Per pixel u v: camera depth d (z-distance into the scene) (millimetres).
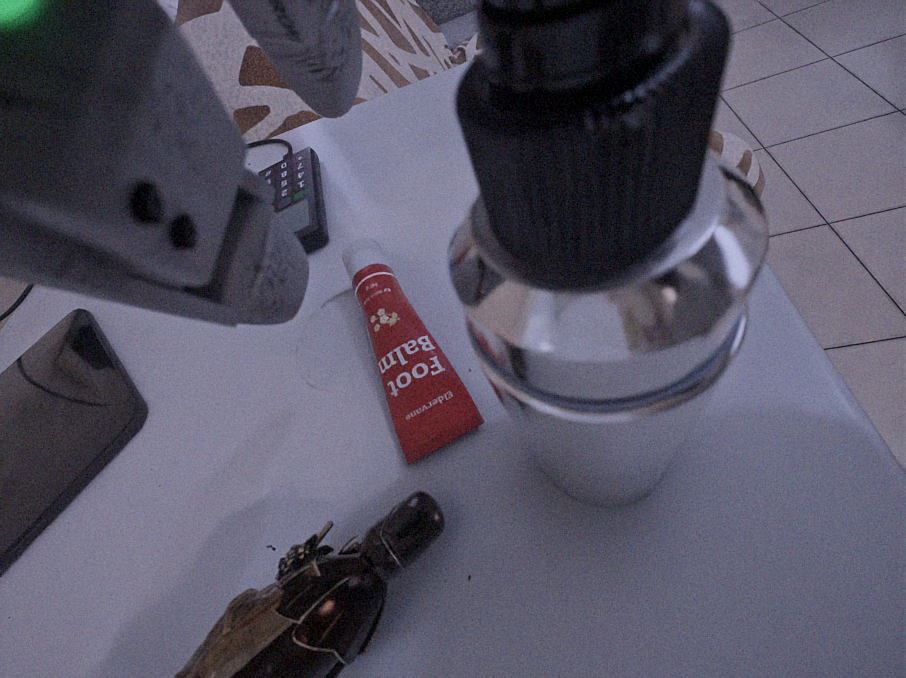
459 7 1644
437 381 179
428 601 143
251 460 202
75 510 223
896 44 1307
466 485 160
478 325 58
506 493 154
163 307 52
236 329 262
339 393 206
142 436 237
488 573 142
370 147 332
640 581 127
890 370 846
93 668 171
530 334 52
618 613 124
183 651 162
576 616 127
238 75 509
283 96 508
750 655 111
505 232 51
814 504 123
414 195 276
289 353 234
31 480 235
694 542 128
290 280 80
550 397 64
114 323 316
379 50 651
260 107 513
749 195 52
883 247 983
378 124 349
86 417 250
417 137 316
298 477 188
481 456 165
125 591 185
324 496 178
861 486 122
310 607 119
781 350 149
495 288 55
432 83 357
